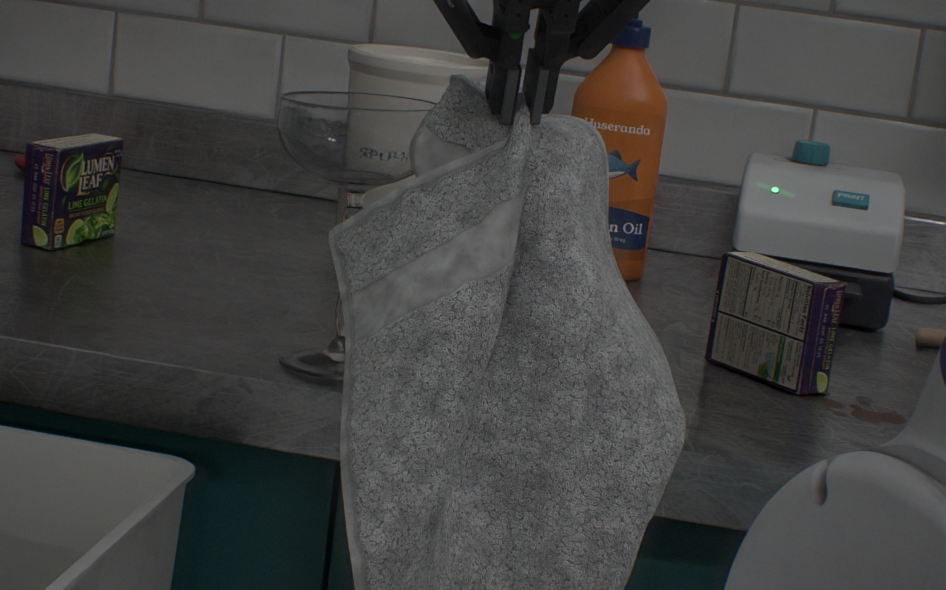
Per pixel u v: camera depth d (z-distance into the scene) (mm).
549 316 1048
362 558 1009
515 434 1059
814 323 1193
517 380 1059
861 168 1510
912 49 1589
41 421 1161
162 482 1063
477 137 1051
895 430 1152
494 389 1064
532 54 1044
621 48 1465
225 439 1101
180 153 1706
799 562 560
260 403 1093
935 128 1599
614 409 1041
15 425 1164
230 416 1098
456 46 1655
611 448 1041
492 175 1041
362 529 1010
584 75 1642
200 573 1161
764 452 1070
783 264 1235
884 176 1478
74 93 1717
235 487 1147
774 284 1215
